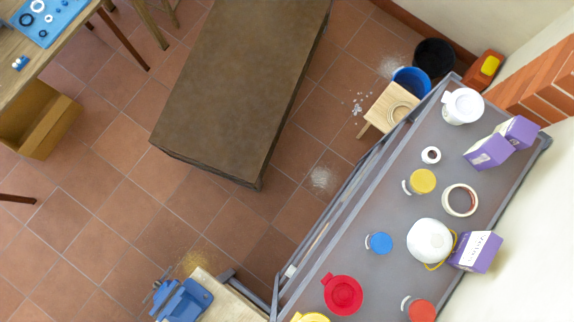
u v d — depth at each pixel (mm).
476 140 1121
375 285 1047
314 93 2565
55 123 2375
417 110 1464
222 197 2438
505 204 1088
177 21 2594
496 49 2321
